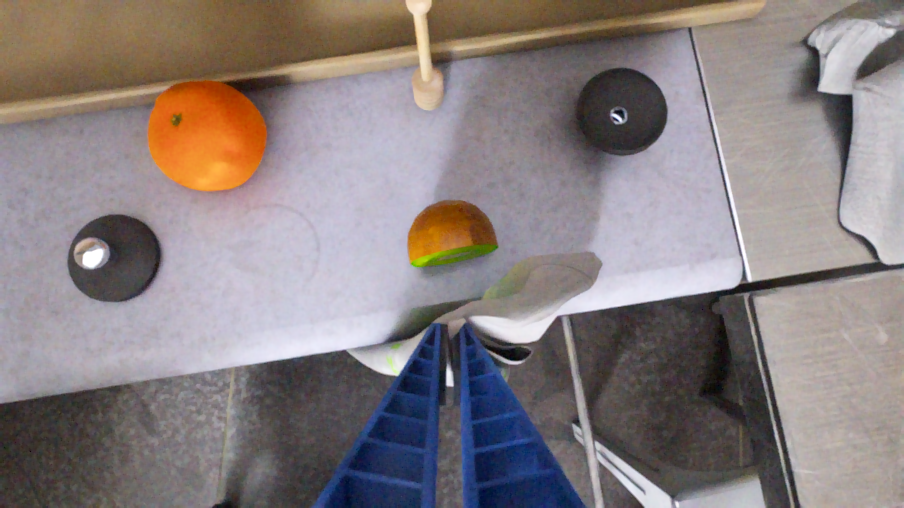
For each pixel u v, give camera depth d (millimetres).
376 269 332
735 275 338
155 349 324
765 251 336
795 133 347
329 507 80
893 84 313
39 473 1169
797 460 315
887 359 323
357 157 341
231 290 329
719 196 340
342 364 1207
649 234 337
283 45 346
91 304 327
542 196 339
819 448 316
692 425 1197
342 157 341
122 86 330
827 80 331
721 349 1221
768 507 349
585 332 1222
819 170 343
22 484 1166
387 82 348
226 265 331
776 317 326
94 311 327
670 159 343
